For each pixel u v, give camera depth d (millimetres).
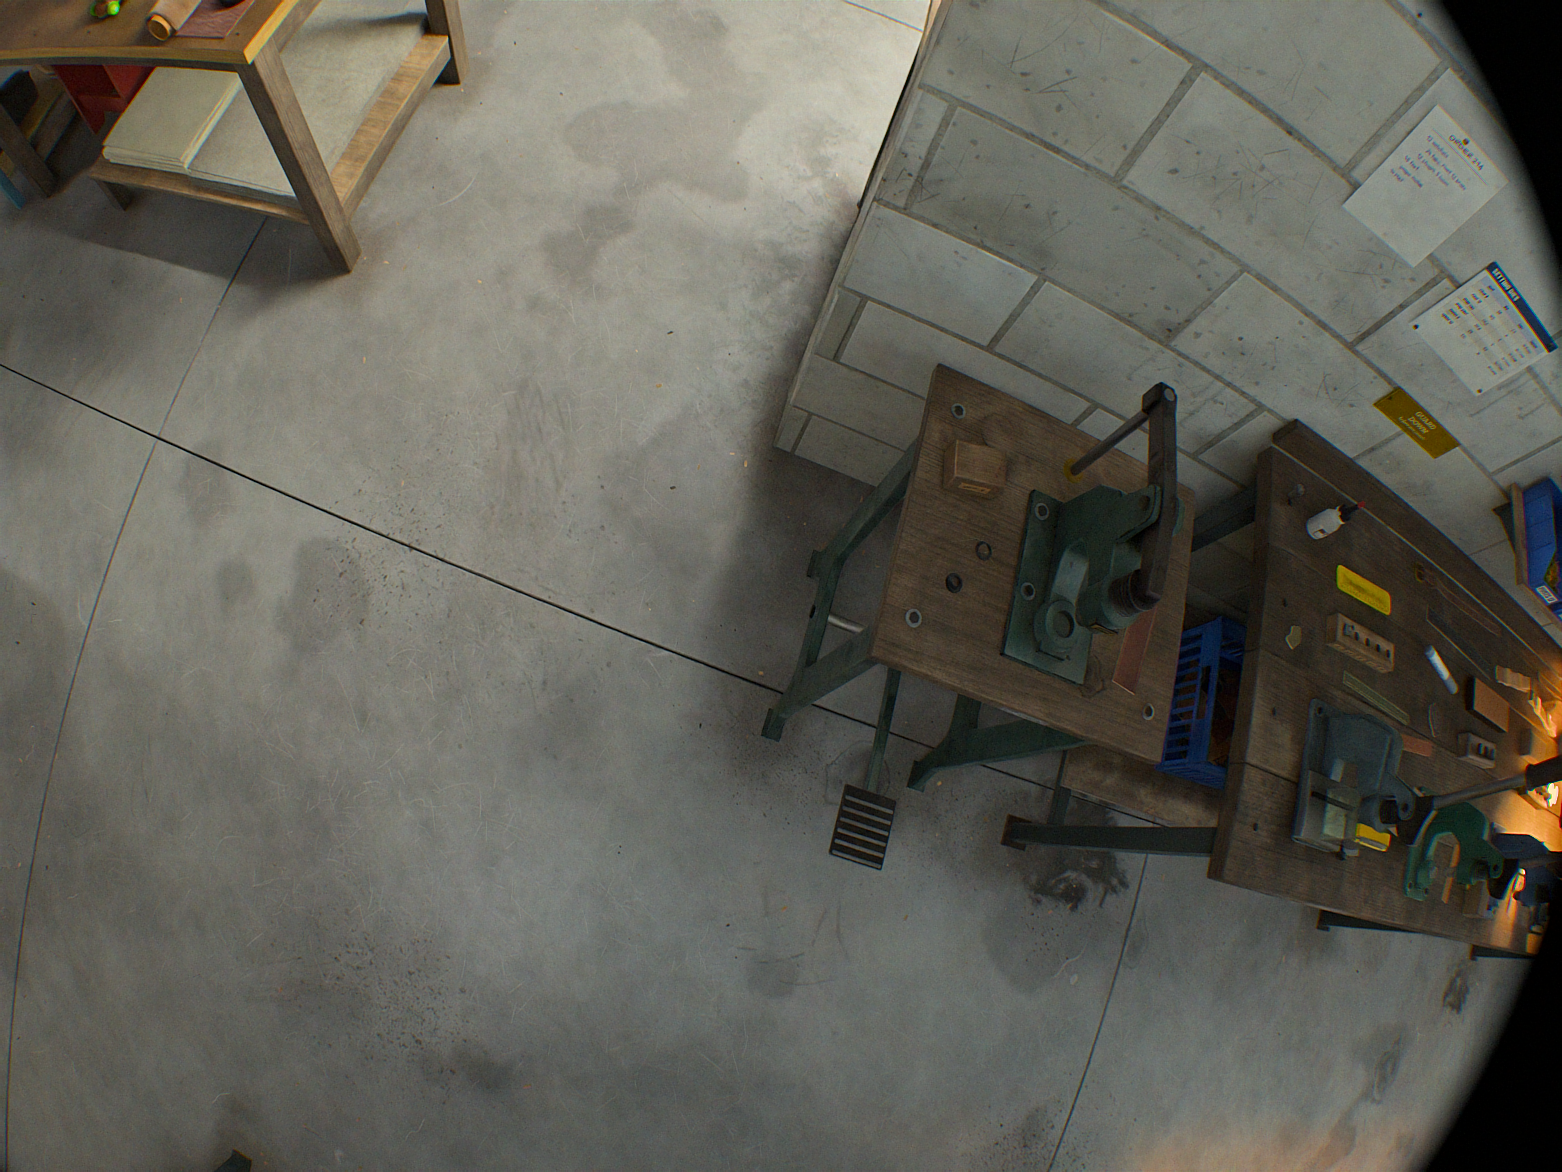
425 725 1734
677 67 2190
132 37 1113
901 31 2321
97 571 1720
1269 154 683
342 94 1812
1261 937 1775
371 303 1940
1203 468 1302
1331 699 1021
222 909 1586
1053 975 1722
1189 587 1743
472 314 1954
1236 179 743
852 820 1477
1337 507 1014
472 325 1947
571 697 1777
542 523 1855
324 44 1853
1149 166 800
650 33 2217
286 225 1974
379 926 1625
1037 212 961
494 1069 1579
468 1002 1609
